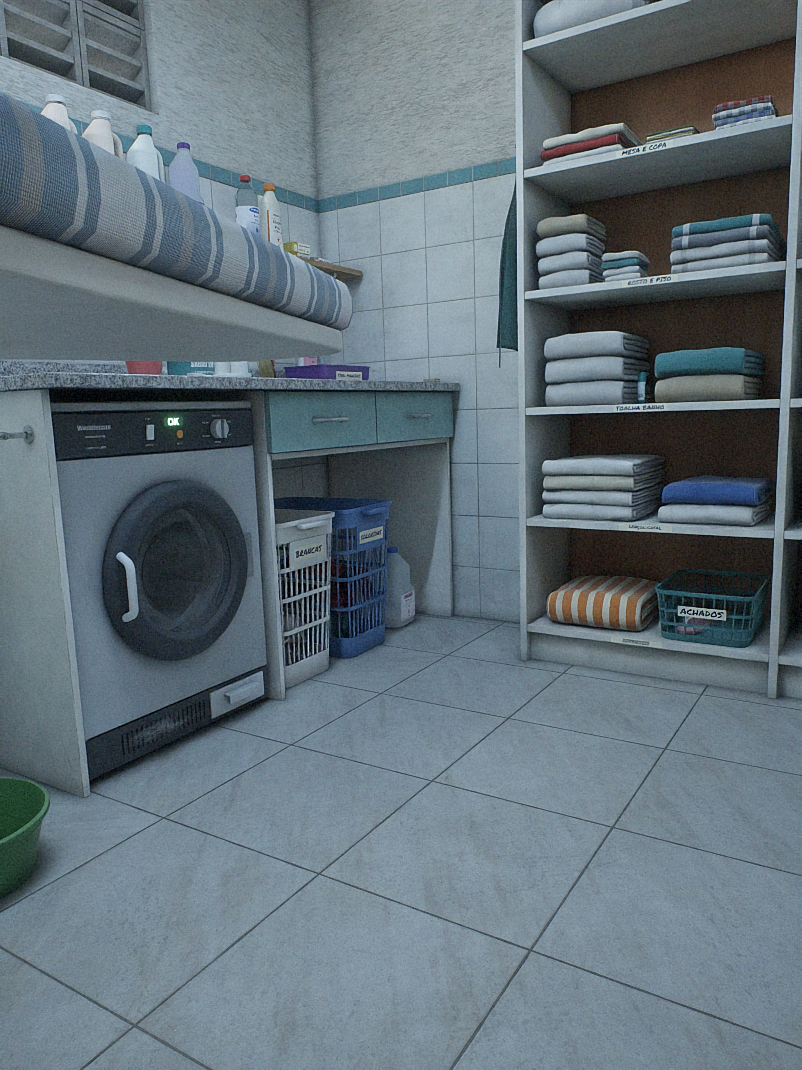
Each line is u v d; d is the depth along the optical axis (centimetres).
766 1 198.9
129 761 182.2
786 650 214.5
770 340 234.2
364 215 303.7
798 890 129.1
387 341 306.9
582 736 192.0
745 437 242.0
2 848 130.9
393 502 313.1
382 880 135.8
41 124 19.0
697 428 249.0
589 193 246.2
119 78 238.1
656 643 227.2
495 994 108.5
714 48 224.4
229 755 188.1
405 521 311.5
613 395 226.6
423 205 289.7
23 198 18.5
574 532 276.3
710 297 241.2
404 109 288.7
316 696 225.5
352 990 110.1
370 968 114.4
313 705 218.6
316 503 288.1
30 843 137.8
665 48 223.4
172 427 186.1
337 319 44.2
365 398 246.0
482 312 283.7
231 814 160.1
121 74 243.3
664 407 215.9
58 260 20.9
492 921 123.9
